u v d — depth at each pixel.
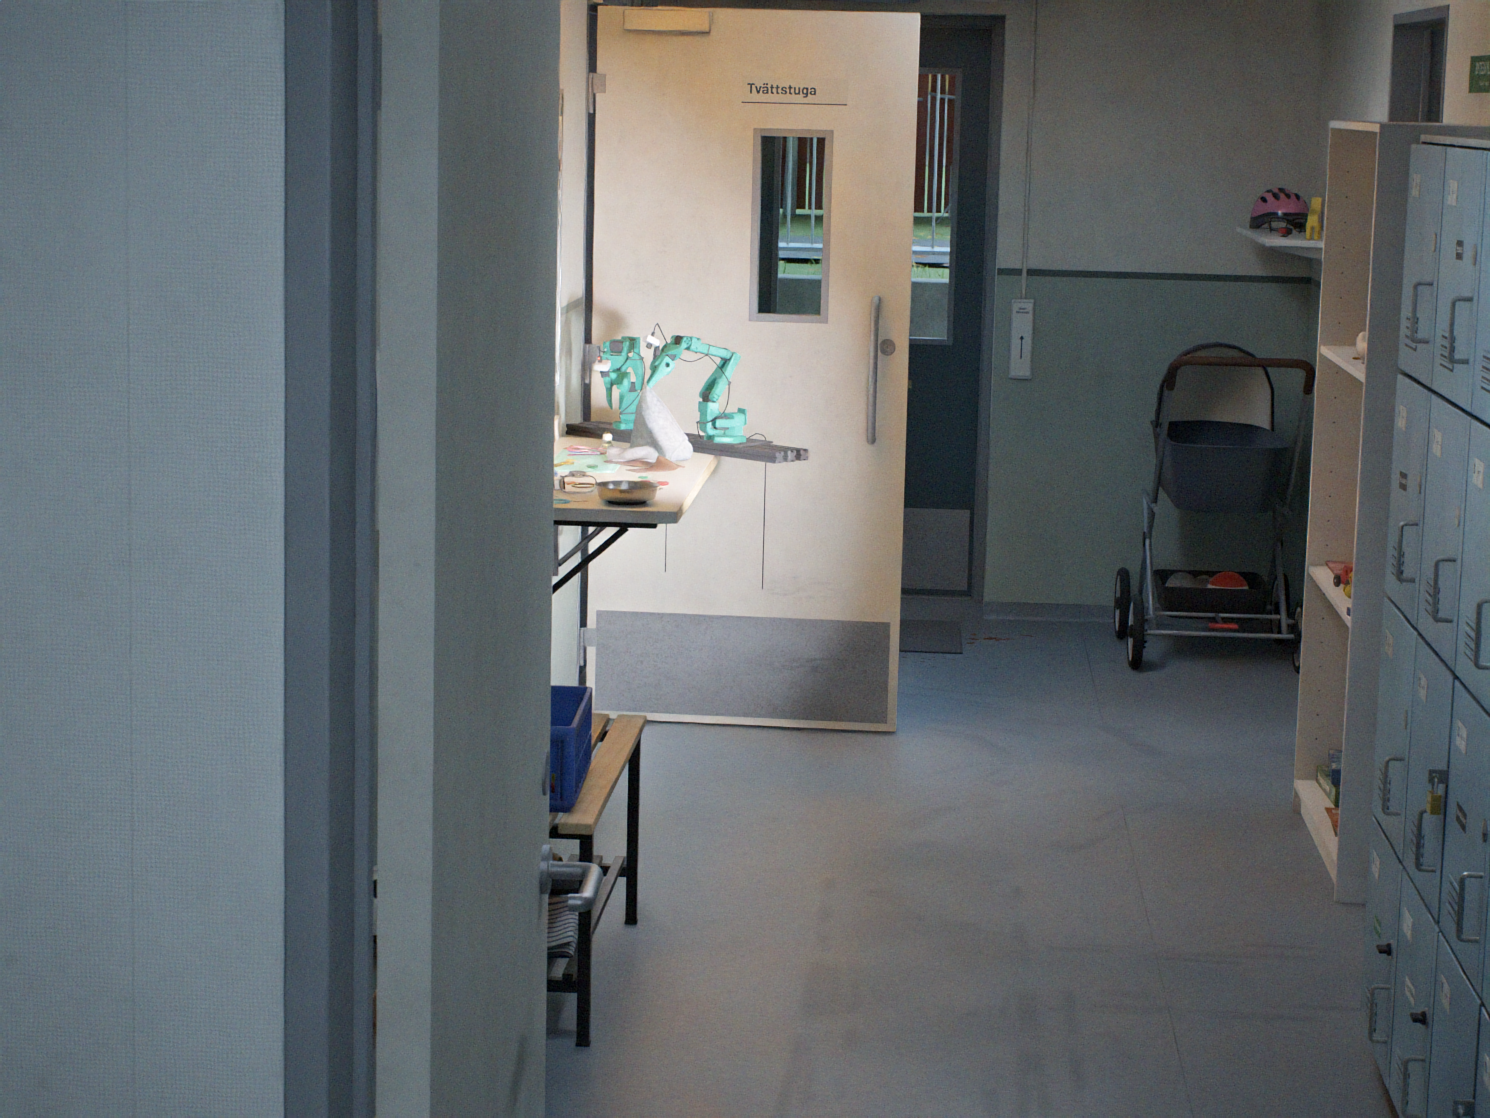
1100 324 10.388
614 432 7.949
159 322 2.037
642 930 6.556
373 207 2.105
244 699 2.074
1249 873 7.168
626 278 8.506
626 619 8.658
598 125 8.448
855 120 8.368
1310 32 10.184
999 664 9.722
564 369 8.158
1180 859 7.284
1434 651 5.002
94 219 2.029
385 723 2.253
